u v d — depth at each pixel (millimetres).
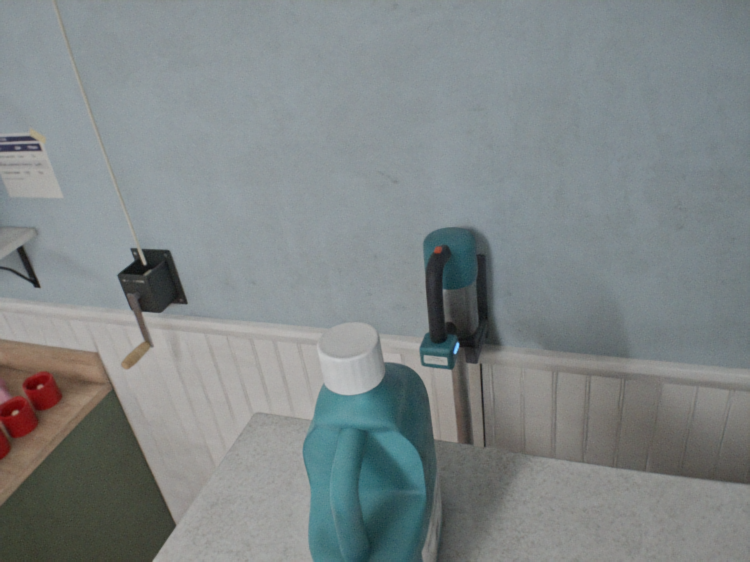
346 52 1030
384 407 510
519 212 1078
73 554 1653
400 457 528
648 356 1144
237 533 686
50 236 1523
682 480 663
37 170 1417
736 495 634
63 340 1738
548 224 1072
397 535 529
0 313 1777
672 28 853
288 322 1409
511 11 914
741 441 1173
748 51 833
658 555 592
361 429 513
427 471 556
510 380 1282
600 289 1105
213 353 1555
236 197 1268
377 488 553
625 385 1198
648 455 1267
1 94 1333
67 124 1315
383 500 550
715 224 977
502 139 1020
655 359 1143
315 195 1201
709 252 1004
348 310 1329
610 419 1250
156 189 1328
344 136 1113
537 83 956
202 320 1480
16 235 1491
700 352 1104
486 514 663
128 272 1418
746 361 1082
